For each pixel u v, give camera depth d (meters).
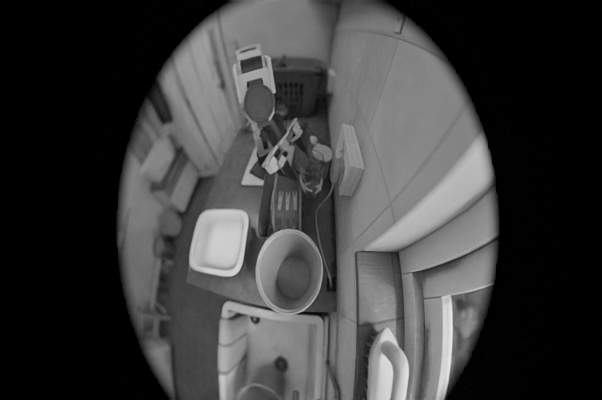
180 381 0.634
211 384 0.754
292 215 0.473
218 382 0.785
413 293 0.181
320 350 0.415
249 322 0.617
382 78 0.138
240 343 0.493
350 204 0.319
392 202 0.148
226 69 0.619
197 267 0.333
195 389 0.666
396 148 0.133
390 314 0.195
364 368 0.162
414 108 0.090
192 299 1.057
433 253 0.146
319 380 0.371
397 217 0.137
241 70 0.161
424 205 0.101
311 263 0.343
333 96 0.559
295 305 0.265
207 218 0.411
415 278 0.190
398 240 0.186
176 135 0.972
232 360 0.398
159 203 1.075
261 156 0.477
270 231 0.436
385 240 0.189
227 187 0.509
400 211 0.131
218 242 0.418
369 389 0.125
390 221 0.152
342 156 0.283
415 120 0.092
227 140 1.767
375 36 0.121
